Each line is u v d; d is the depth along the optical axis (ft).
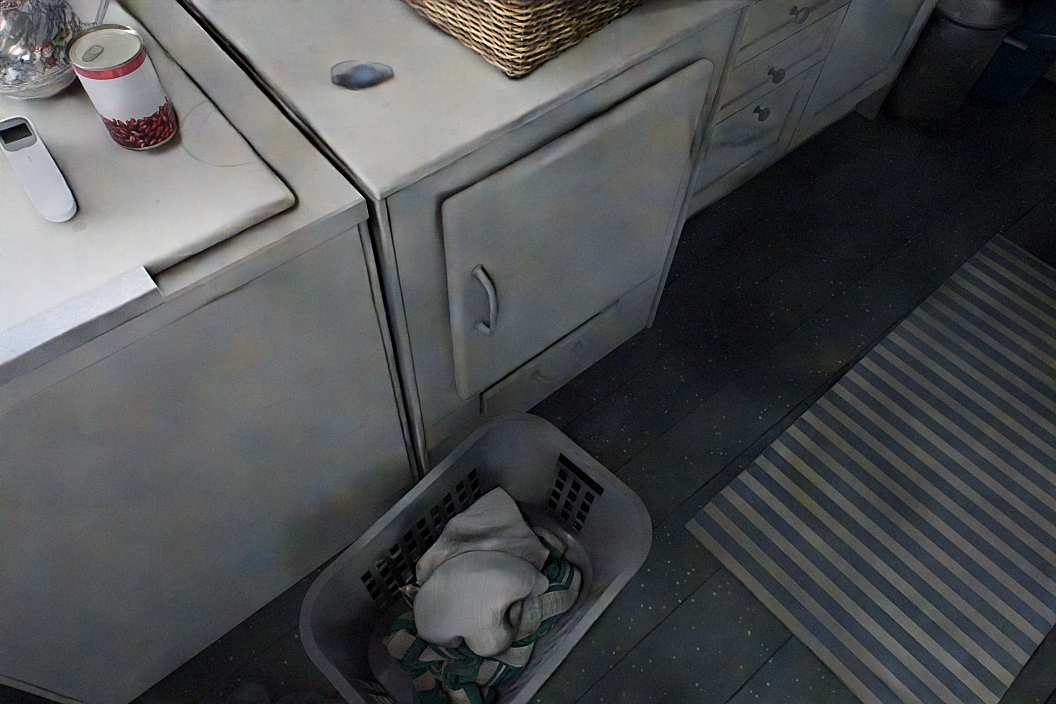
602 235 4.246
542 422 4.749
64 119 2.920
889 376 6.059
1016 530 5.393
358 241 3.021
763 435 5.776
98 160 2.810
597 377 5.986
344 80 3.232
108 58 2.589
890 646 4.927
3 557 2.935
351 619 4.560
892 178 7.332
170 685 4.673
